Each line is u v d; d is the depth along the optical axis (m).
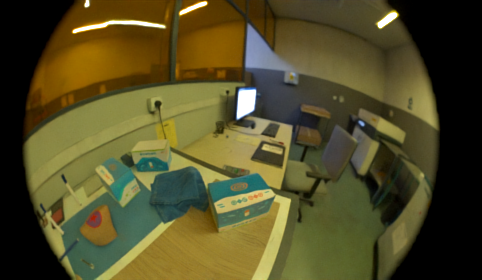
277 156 0.854
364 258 0.407
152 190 0.353
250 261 0.203
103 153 0.413
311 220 1.097
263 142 1.037
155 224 0.256
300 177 1.096
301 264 0.676
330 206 1.222
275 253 0.217
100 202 0.248
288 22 2.318
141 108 0.568
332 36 1.911
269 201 0.273
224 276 0.169
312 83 2.765
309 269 0.607
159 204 0.304
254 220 0.297
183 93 0.812
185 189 0.358
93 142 0.350
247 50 3.205
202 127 1.111
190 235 0.253
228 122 1.495
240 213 0.254
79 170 0.287
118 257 0.135
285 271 0.649
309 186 0.990
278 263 0.192
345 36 1.688
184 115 0.881
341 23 1.405
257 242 0.247
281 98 3.337
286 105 3.343
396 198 0.591
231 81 1.334
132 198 0.309
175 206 0.322
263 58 3.111
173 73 0.693
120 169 0.289
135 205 0.291
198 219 0.298
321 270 0.554
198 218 0.301
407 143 0.742
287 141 1.126
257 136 1.183
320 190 0.940
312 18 1.839
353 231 0.796
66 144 0.217
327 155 1.090
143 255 0.172
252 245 0.240
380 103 1.794
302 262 0.692
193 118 0.977
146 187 0.364
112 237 0.168
